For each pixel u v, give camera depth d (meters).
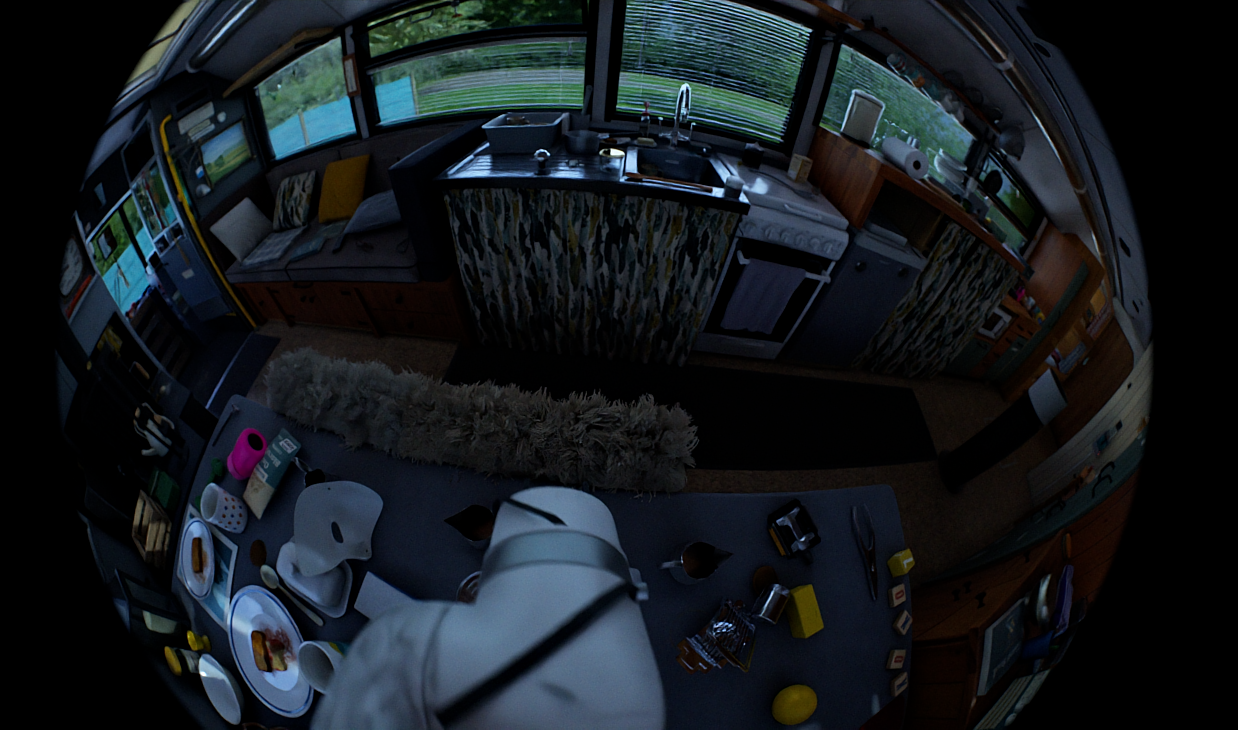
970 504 1.061
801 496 0.499
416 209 0.960
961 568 0.658
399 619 0.079
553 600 0.097
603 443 0.480
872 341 1.474
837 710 0.224
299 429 0.493
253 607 0.229
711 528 0.466
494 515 0.185
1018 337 1.195
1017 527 0.698
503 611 0.093
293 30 0.567
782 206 1.028
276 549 0.330
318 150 1.326
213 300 1.222
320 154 1.275
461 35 0.984
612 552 0.135
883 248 1.024
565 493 0.183
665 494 0.504
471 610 0.095
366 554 0.377
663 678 0.312
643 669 0.075
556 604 0.095
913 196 0.886
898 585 0.351
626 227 1.053
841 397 1.563
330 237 1.279
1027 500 0.930
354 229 1.211
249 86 0.736
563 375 1.547
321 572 0.288
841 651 0.303
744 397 1.531
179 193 0.591
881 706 0.196
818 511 0.479
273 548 0.328
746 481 1.260
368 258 1.166
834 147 1.059
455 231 1.097
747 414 1.469
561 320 1.444
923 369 1.646
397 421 0.490
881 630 0.309
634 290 1.279
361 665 0.053
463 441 0.498
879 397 1.576
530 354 1.613
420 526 0.429
